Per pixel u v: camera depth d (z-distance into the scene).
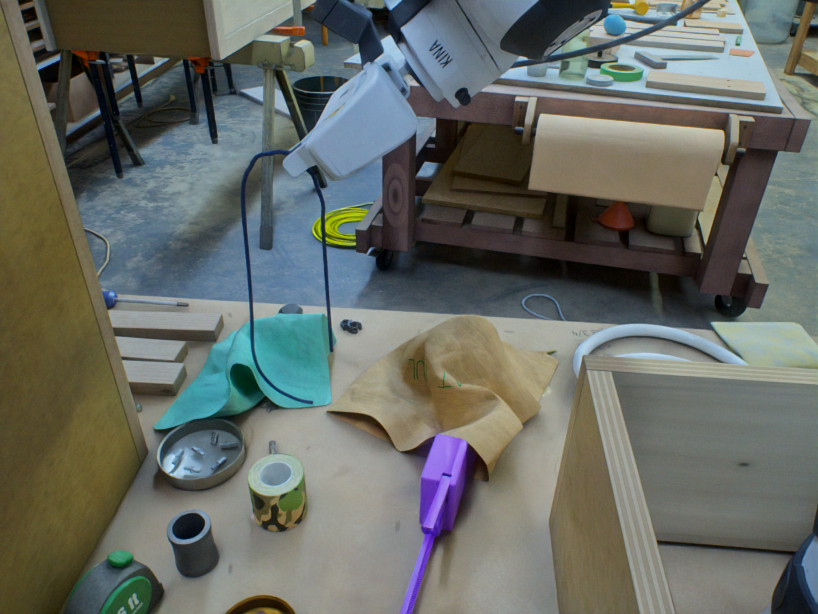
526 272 2.408
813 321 2.171
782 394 0.493
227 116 3.844
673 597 0.558
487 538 0.605
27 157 0.466
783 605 0.434
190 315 0.862
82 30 2.165
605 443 0.432
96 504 0.588
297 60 2.368
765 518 0.569
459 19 0.489
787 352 0.803
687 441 0.527
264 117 2.447
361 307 2.202
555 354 0.835
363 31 0.513
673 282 2.364
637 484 0.404
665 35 2.285
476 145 2.668
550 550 0.595
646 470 0.549
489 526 0.616
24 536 0.488
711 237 1.963
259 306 0.916
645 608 0.336
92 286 0.560
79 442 0.554
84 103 3.494
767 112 1.691
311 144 0.477
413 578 0.551
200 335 0.841
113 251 2.494
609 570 0.396
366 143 0.476
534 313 2.175
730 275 1.964
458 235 2.224
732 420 0.511
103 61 2.272
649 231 2.163
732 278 1.968
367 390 0.753
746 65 2.024
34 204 0.477
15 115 0.451
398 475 0.666
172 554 0.586
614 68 1.920
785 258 2.523
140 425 0.664
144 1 2.082
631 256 2.108
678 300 2.266
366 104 0.466
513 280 2.360
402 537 0.604
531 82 1.845
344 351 0.834
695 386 0.496
